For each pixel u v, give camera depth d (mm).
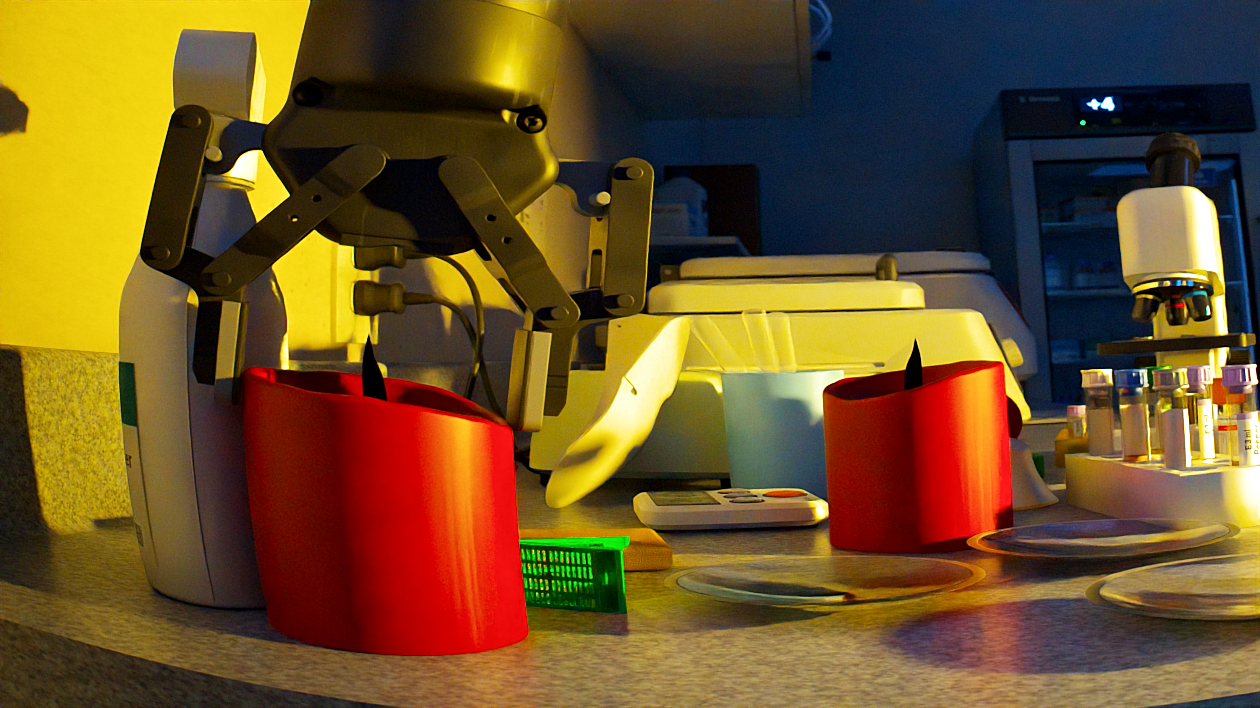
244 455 322
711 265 1573
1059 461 796
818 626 329
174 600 293
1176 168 794
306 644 266
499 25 335
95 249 503
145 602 281
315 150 329
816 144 3692
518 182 349
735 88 2204
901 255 1586
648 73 2071
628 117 2276
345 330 806
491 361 1202
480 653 280
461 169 336
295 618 271
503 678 254
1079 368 3346
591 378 746
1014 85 3769
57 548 336
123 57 545
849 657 288
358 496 283
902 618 337
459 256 1127
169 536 299
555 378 342
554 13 356
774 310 989
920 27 3830
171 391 316
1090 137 3040
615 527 548
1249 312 2927
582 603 360
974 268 1579
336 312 794
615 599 350
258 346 341
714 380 752
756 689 254
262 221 313
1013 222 2938
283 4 751
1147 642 284
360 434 289
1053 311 3404
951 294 1552
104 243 512
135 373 321
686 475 714
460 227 339
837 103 3738
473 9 331
